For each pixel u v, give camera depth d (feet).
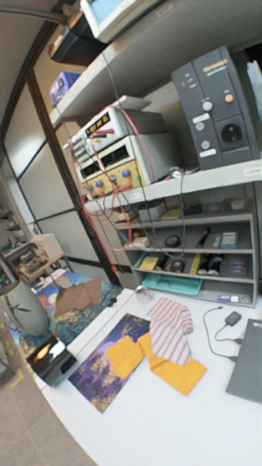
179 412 1.076
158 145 1.503
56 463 1.717
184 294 2.391
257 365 1.112
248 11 0.563
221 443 0.726
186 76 0.847
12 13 1.031
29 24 1.892
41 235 5.640
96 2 0.625
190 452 0.739
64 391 1.519
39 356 1.571
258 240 1.855
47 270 10.918
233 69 0.686
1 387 3.696
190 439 0.837
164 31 0.785
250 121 0.784
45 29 2.101
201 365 1.370
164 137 1.596
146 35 0.743
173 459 0.721
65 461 1.778
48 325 2.696
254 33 0.814
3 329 6.755
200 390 1.196
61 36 1.264
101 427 1.089
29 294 2.434
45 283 4.379
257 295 1.881
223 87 0.771
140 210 2.200
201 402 1.094
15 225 10.018
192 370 1.352
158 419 1.068
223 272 1.904
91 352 1.984
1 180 8.815
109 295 3.063
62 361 1.627
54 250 5.432
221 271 1.930
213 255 2.186
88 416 1.210
